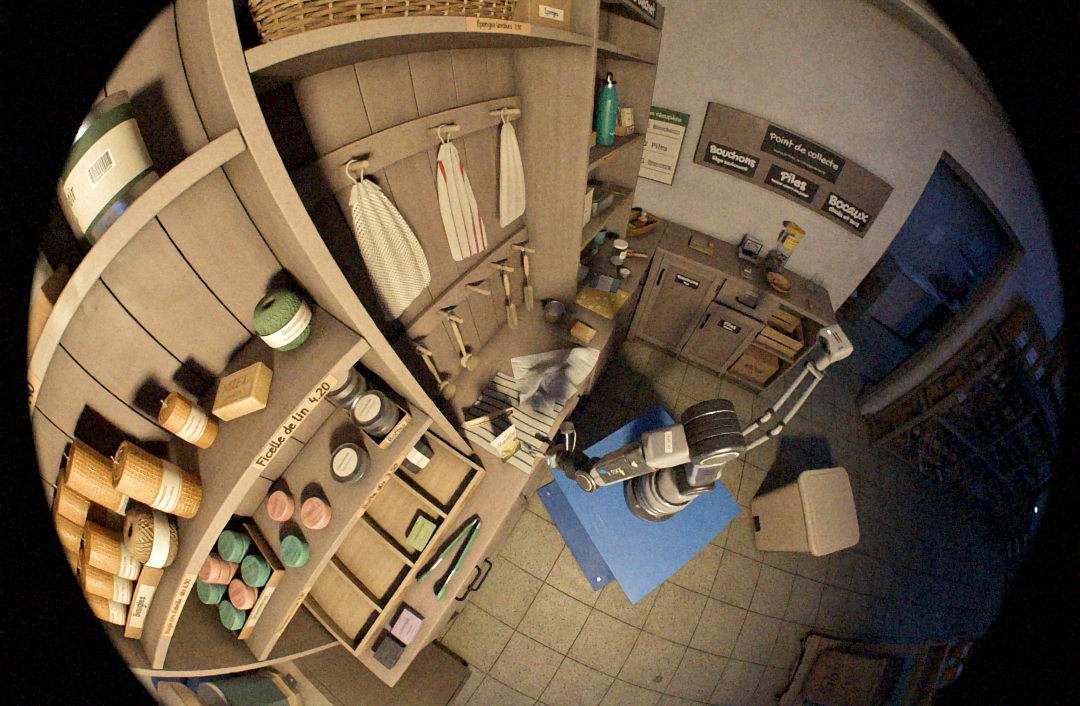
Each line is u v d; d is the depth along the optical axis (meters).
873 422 1.630
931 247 1.676
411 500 0.715
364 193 0.358
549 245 0.950
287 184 0.168
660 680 0.904
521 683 0.926
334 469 0.430
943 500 1.079
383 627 0.509
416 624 0.510
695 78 0.994
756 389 1.904
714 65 0.894
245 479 0.213
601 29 0.697
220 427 0.238
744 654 0.917
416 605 0.558
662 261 1.554
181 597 0.105
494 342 1.069
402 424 0.511
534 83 0.549
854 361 2.101
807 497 0.987
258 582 0.275
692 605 1.140
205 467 0.204
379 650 0.452
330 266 0.244
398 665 0.451
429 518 0.689
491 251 0.835
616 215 1.415
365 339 0.334
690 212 1.585
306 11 0.092
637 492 0.835
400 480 0.707
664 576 0.747
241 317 0.301
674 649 1.004
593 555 1.325
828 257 1.246
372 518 0.674
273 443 0.243
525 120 0.641
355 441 0.499
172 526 0.137
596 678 0.940
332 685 0.389
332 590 0.537
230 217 0.232
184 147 0.126
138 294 0.139
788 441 1.672
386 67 0.306
